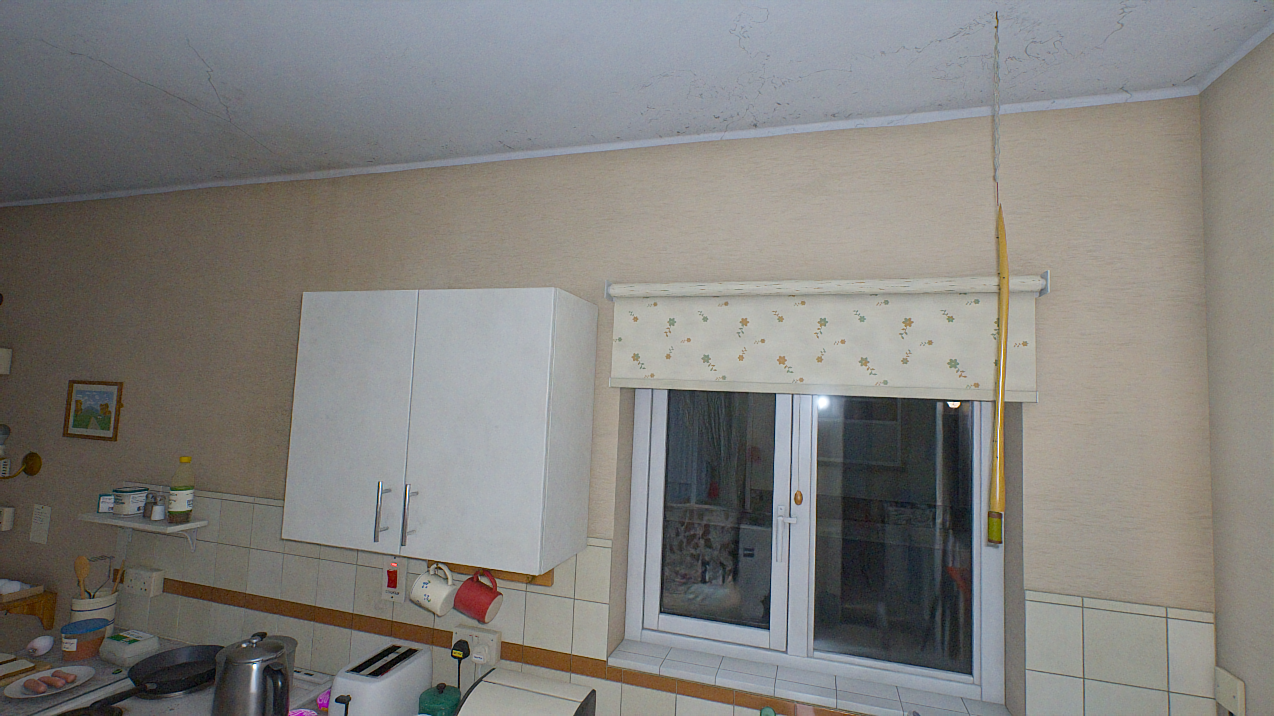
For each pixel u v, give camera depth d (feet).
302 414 5.197
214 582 6.583
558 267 5.661
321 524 5.033
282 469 6.467
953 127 4.707
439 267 6.073
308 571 6.208
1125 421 4.198
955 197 4.658
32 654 6.081
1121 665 4.061
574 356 4.959
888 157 4.836
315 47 4.212
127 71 4.653
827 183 4.966
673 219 5.351
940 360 4.532
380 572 5.937
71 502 7.446
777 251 5.043
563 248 5.662
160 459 7.040
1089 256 4.350
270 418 6.581
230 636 6.448
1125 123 4.354
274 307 6.704
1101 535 4.183
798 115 4.896
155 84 4.840
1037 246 4.457
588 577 5.271
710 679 4.900
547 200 5.760
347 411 5.052
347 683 4.713
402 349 4.936
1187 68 4.016
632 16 3.721
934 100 4.569
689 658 5.226
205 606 6.593
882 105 4.677
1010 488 4.634
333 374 5.132
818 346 4.812
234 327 6.863
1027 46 3.852
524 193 5.844
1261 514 3.559
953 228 4.643
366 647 5.910
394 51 4.219
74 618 6.483
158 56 4.417
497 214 5.918
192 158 6.420
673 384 5.135
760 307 4.982
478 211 5.989
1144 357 4.196
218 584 6.563
